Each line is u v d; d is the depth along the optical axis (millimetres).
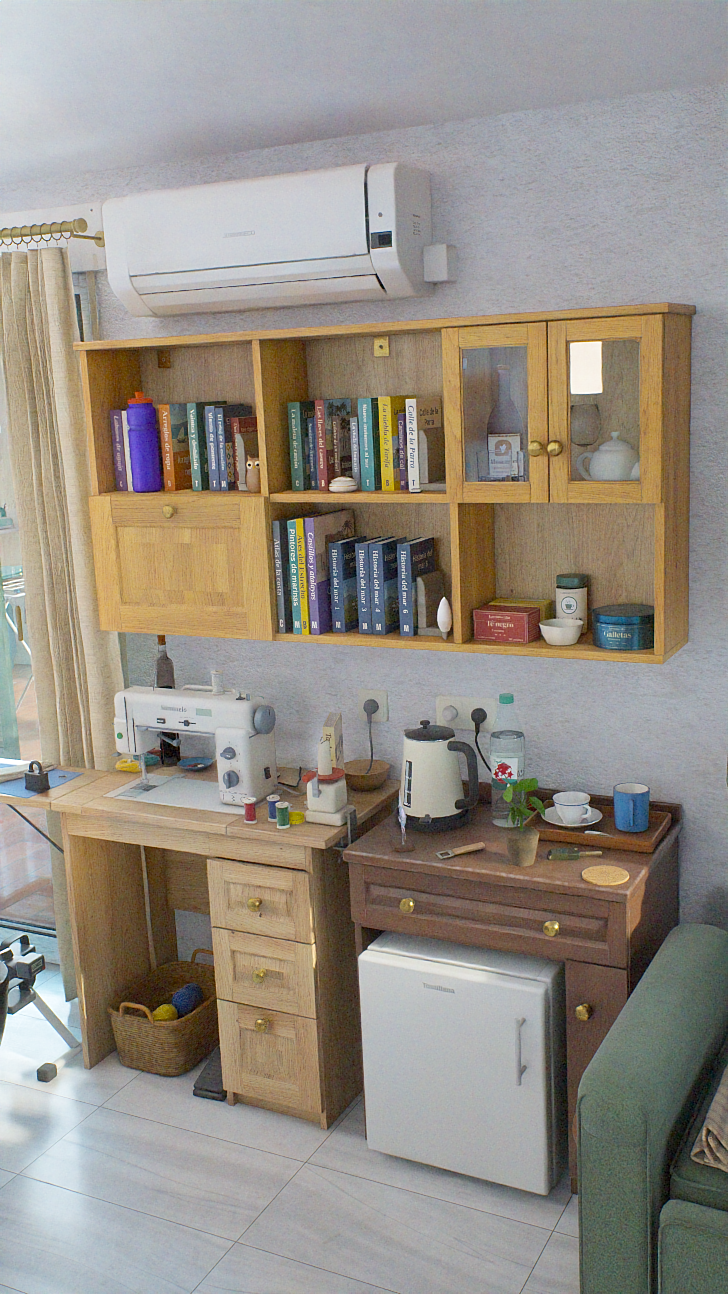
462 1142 2852
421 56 2600
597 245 2819
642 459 2618
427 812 2977
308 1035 3052
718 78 2629
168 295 3158
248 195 2952
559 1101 2823
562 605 2926
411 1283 2581
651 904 2795
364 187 2868
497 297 2945
